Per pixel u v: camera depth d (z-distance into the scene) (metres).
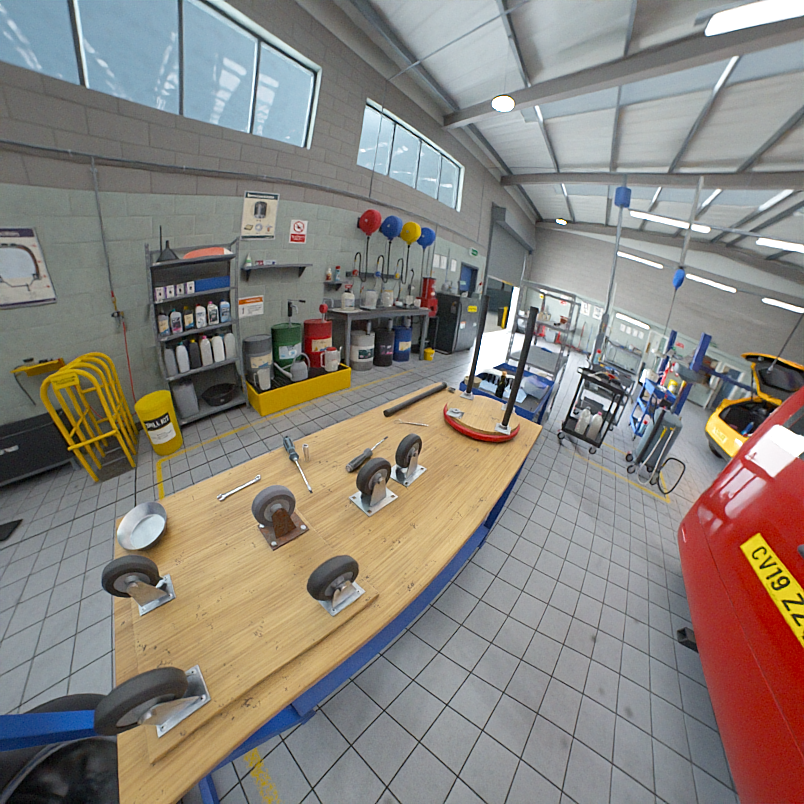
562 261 8.312
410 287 4.432
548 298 9.392
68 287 0.875
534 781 0.298
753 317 3.544
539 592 1.098
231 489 0.564
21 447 0.702
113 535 0.849
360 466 0.736
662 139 1.836
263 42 0.891
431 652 0.821
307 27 0.948
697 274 4.546
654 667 0.532
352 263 3.273
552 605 1.004
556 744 0.386
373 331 3.944
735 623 0.334
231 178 1.546
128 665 0.145
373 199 2.968
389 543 0.516
